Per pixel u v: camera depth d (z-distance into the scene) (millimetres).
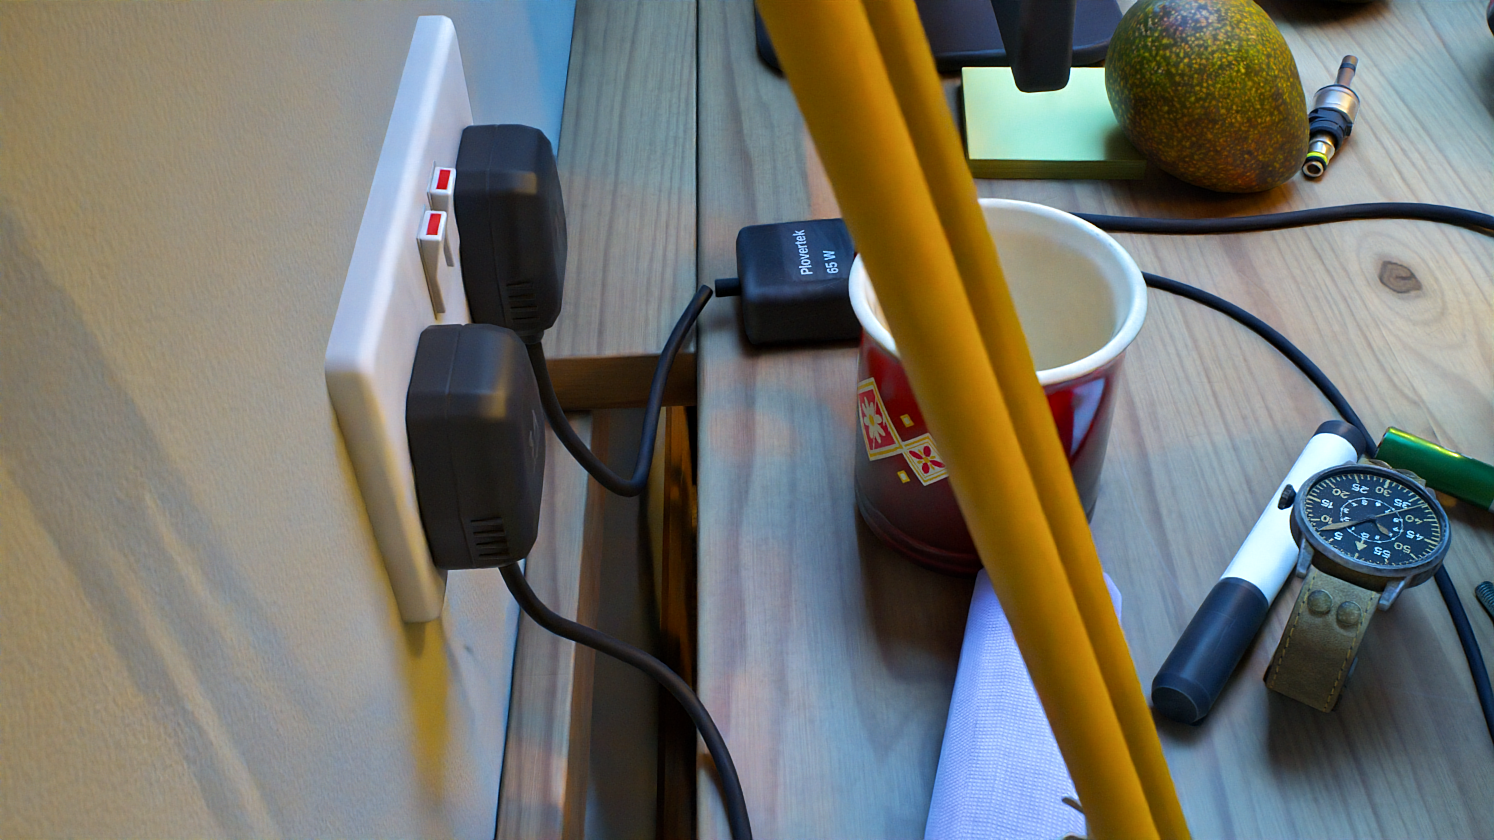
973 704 405
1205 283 579
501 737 473
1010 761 389
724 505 502
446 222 361
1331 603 398
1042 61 509
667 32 735
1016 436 137
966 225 122
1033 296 473
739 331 568
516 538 340
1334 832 406
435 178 359
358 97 328
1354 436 493
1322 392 532
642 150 660
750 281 547
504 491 330
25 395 173
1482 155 635
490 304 399
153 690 205
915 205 108
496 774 461
